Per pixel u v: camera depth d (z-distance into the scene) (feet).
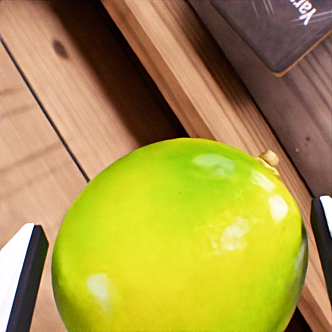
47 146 0.969
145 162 0.326
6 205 0.832
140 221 0.292
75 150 1.022
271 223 0.305
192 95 1.034
